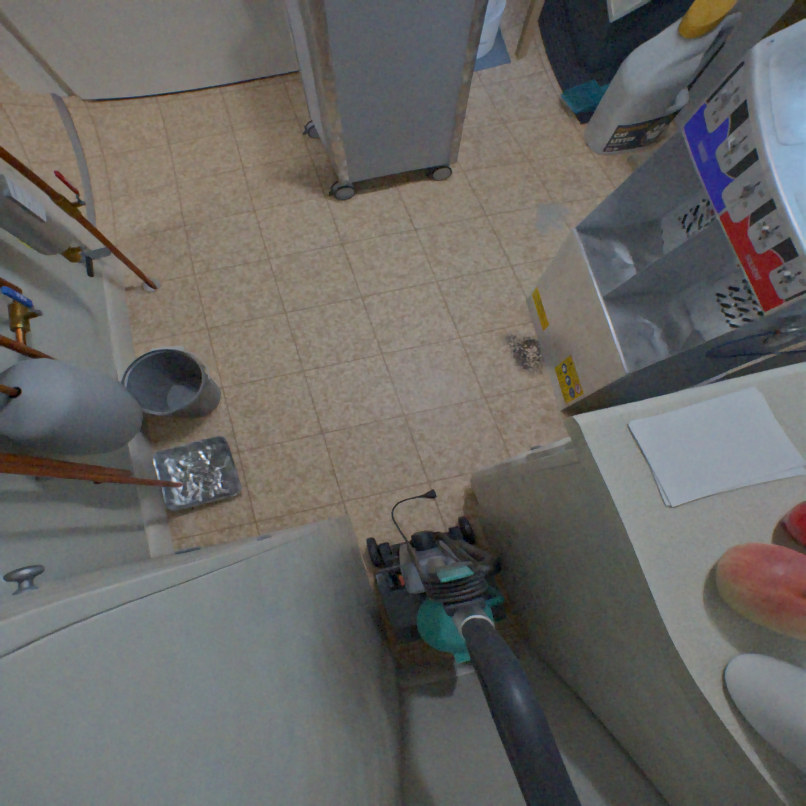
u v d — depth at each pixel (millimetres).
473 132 1740
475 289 1544
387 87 1206
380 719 720
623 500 477
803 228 644
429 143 1463
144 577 236
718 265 953
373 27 1065
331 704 483
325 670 512
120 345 1416
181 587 270
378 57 1122
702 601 447
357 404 1438
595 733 774
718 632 439
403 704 1020
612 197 997
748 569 401
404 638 1190
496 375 1458
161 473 1354
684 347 1045
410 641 1197
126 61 1708
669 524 469
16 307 850
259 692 319
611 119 1557
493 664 319
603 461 488
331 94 1179
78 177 1713
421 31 1101
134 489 1255
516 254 1579
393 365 1473
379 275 1564
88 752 176
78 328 1223
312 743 389
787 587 385
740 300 1032
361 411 1431
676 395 509
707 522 468
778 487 477
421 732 880
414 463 1383
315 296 1546
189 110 1800
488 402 1433
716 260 927
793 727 380
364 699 656
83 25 1641
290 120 1774
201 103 1809
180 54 1709
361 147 1411
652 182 953
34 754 160
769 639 438
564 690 916
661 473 480
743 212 710
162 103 1810
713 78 1602
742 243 719
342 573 876
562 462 580
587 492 535
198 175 1702
